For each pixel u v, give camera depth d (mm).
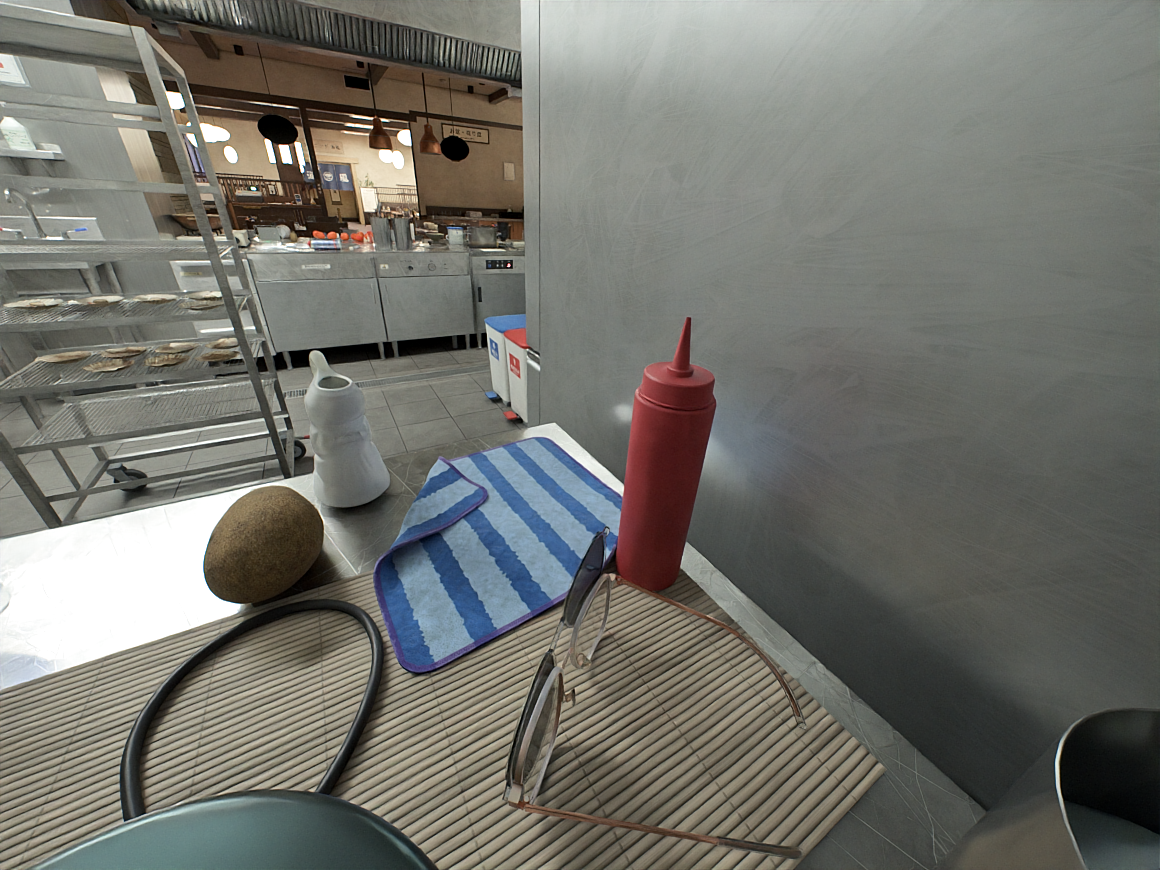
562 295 595
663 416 260
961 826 212
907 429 257
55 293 2138
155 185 1152
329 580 330
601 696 258
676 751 234
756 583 388
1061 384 198
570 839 199
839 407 290
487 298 3497
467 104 7871
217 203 1520
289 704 246
